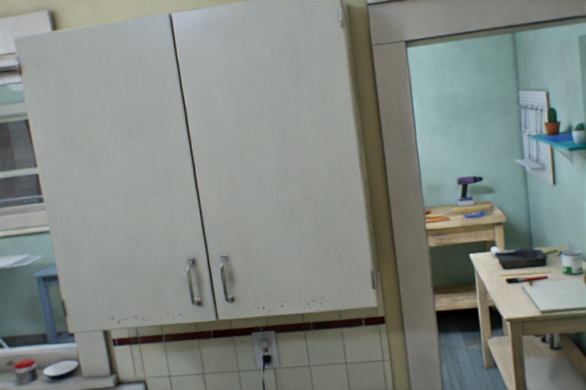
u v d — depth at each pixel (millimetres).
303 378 1965
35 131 1610
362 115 1830
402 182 1828
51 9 1896
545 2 1708
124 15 1872
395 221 1847
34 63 1584
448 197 5307
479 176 5115
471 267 5371
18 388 2048
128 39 1545
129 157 1590
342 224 1549
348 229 1549
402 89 1788
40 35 1571
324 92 1506
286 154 1540
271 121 1532
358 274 1563
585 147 3201
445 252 5380
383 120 1808
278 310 1602
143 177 1593
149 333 2006
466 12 1737
